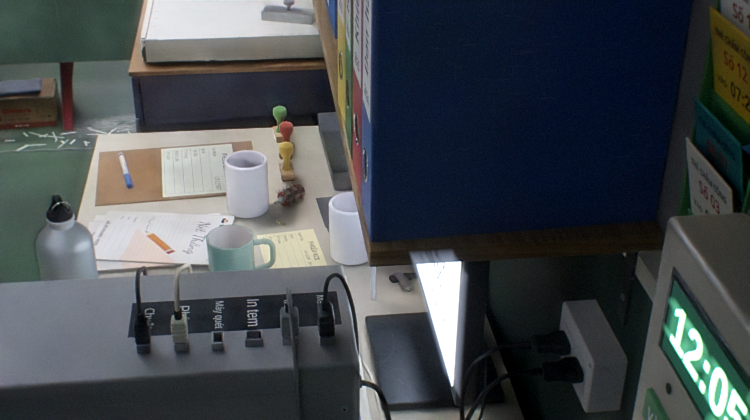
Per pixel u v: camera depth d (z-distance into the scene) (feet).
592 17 2.949
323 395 3.329
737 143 2.396
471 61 2.956
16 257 10.475
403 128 3.027
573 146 3.151
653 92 3.102
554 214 3.263
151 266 5.839
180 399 3.272
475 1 2.868
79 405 3.236
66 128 13.042
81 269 4.810
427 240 3.219
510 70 2.990
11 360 3.282
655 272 3.376
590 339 3.775
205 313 3.510
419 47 2.909
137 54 7.548
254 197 6.276
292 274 3.725
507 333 5.473
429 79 2.963
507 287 5.422
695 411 2.160
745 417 1.922
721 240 2.168
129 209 6.438
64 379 3.203
